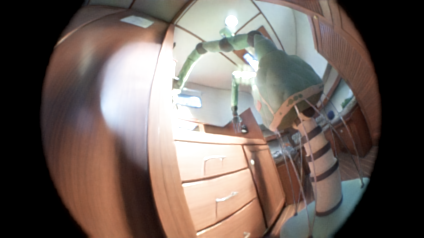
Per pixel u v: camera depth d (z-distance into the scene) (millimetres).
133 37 310
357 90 255
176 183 157
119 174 113
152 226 91
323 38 403
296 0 232
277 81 356
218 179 421
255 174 615
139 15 503
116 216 64
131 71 233
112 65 191
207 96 1702
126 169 127
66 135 56
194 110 1479
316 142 304
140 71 257
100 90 146
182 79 772
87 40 121
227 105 1813
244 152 688
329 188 173
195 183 348
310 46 976
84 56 116
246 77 862
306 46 1063
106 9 230
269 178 716
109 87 167
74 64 86
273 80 368
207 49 649
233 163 540
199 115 1488
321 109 1653
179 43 1084
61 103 53
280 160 951
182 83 792
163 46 386
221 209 332
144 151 168
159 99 235
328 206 128
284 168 874
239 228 300
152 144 168
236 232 278
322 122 1245
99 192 69
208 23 945
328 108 1429
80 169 60
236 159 574
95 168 85
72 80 83
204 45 636
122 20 311
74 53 79
